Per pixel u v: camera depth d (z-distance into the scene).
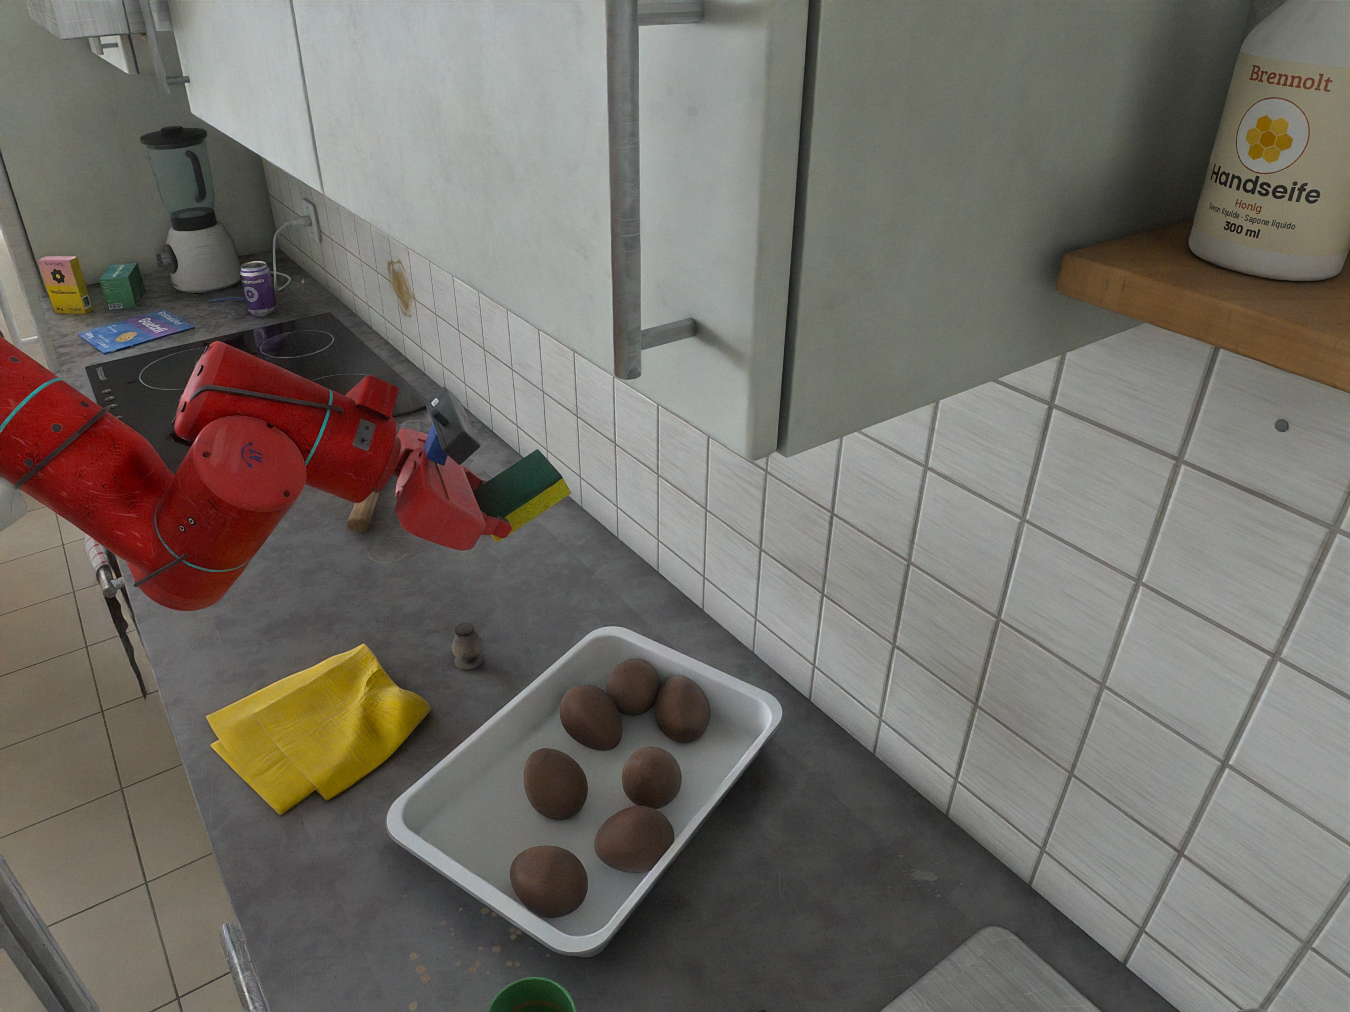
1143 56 0.441
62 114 2.089
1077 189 0.457
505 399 1.502
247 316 2.074
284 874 0.840
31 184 2.114
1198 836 0.664
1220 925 0.670
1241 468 0.560
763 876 0.844
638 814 0.827
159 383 1.750
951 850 0.867
